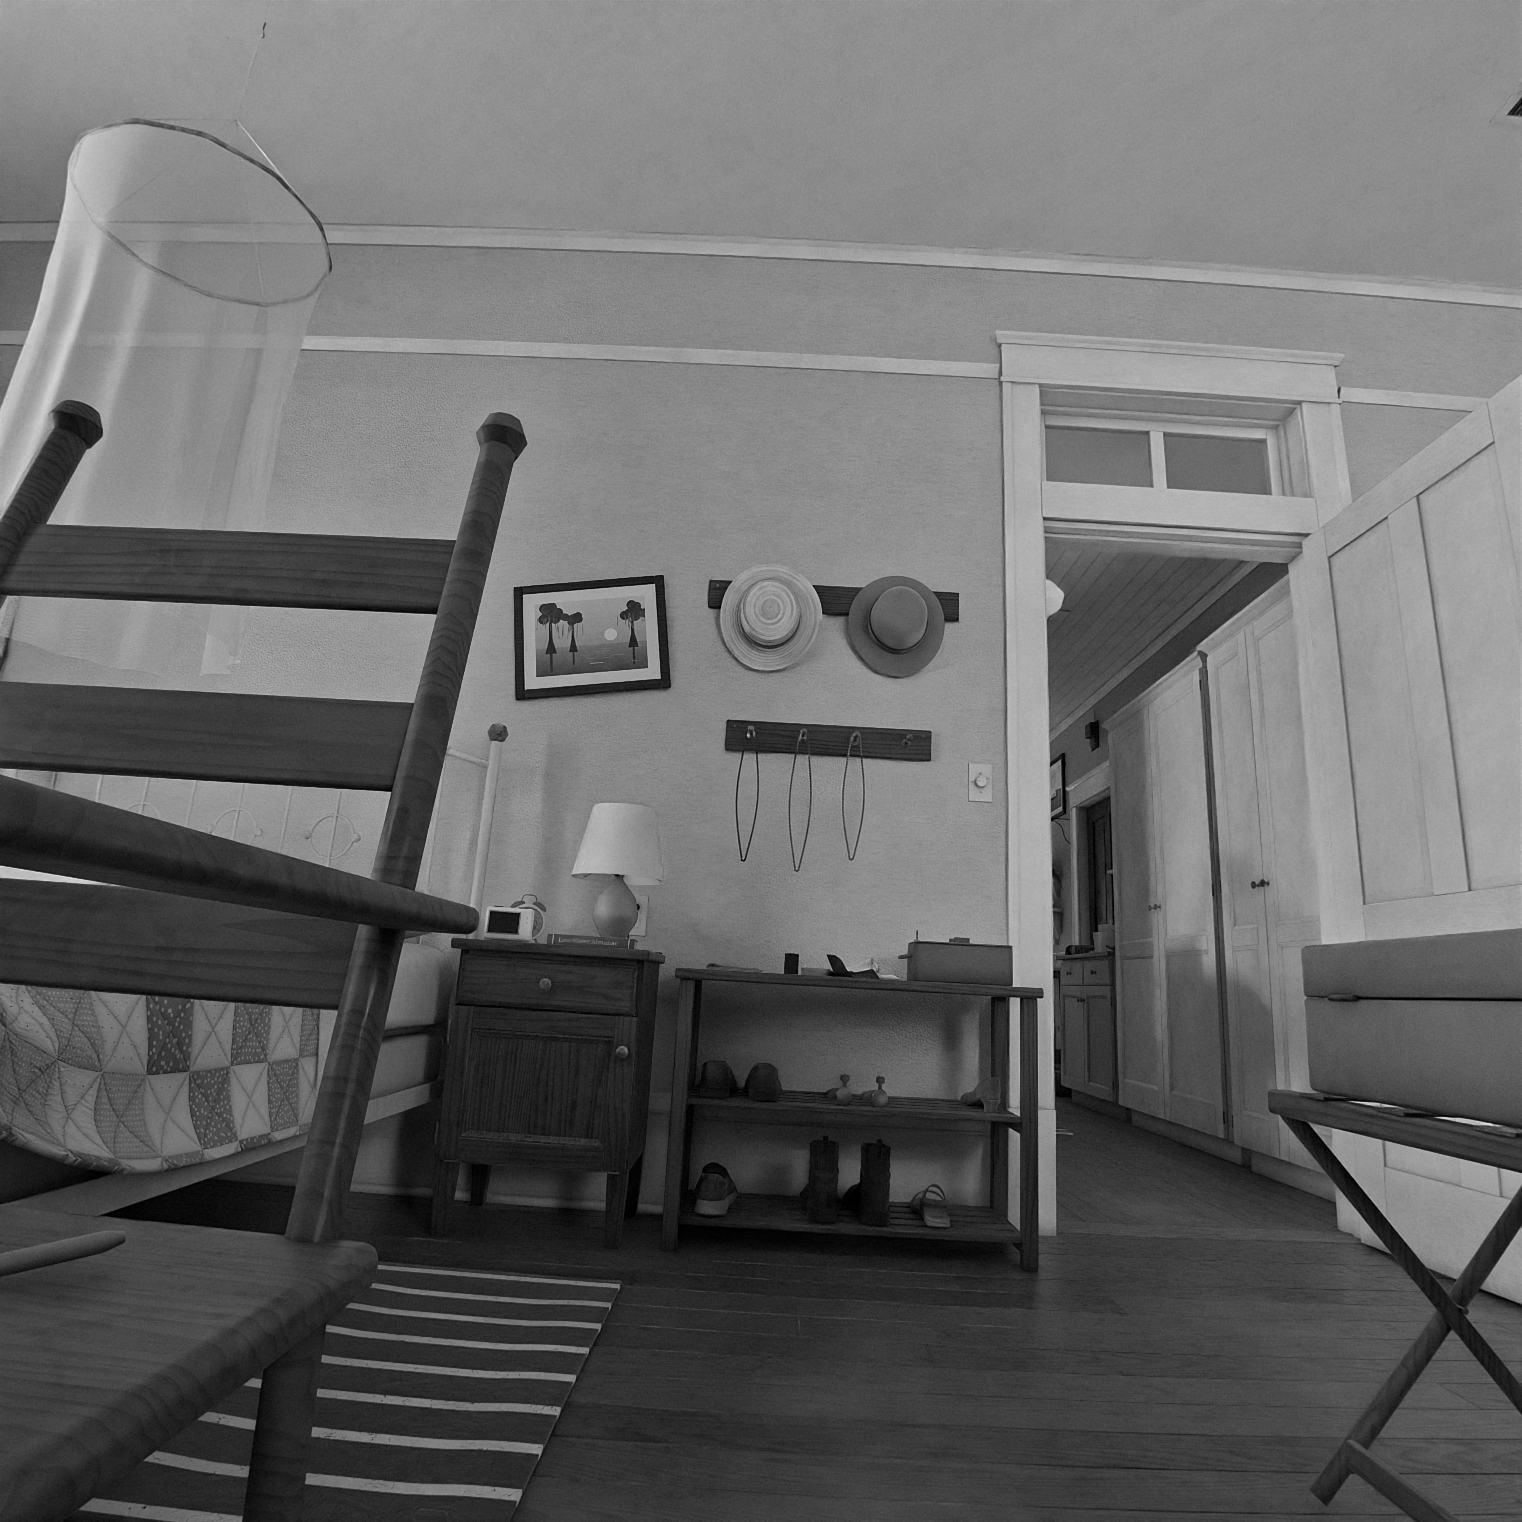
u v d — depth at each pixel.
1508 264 2.955
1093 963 5.153
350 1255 0.526
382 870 0.647
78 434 0.855
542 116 2.683
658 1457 1.140
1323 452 2.921
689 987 2.182
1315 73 2.390
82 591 0.770
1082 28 2.330
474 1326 1.513
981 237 3.039
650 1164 2.404
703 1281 1.848
